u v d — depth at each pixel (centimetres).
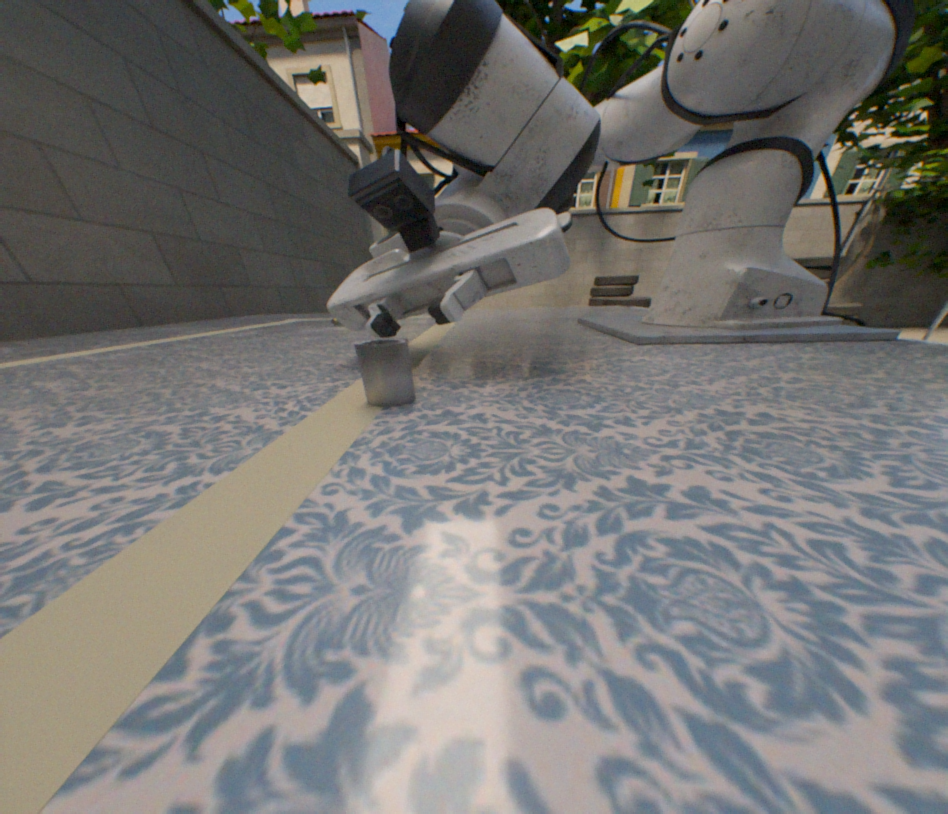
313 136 203.4
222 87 133.5
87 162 88.2
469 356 33.4
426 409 18.7
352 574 7.9
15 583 7.9
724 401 18.6
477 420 16.9
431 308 20.4
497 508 10.1
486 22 21.4
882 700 5.2
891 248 475.1
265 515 10.1
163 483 12.0
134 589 7.6
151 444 15.3
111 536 9.4
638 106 41.8
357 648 6.2
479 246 22.3
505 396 20.6
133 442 15.5
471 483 11.4
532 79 23.2
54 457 14.3
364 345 17.3
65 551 8.9
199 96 122.8
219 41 132.1
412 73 22.9
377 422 17.1
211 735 5.0
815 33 28.0
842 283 503.0
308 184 197.5
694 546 8.4
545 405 18.8
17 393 24.6
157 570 8.1
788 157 33.5
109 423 18.0
